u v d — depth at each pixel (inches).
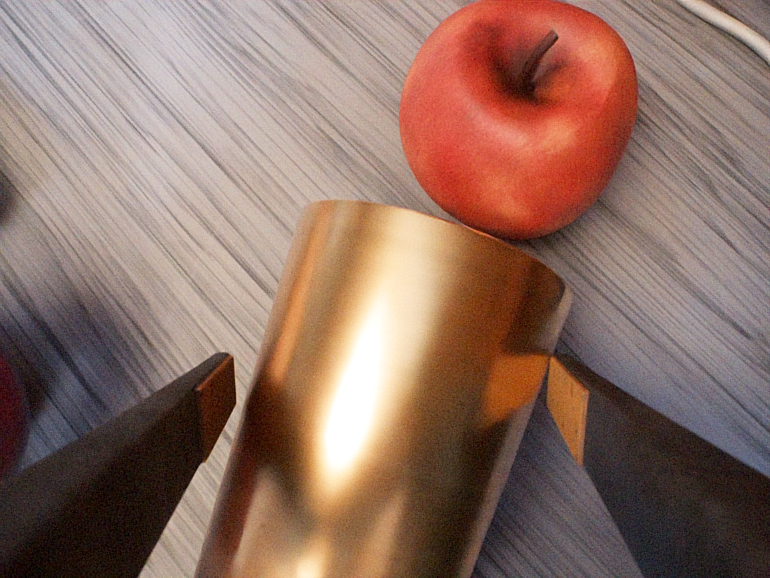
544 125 6.07
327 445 4.90
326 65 8.99
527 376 5.42
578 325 7.91
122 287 8.14
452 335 4.97
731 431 7.54
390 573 4.81
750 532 2.73
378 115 8.76
